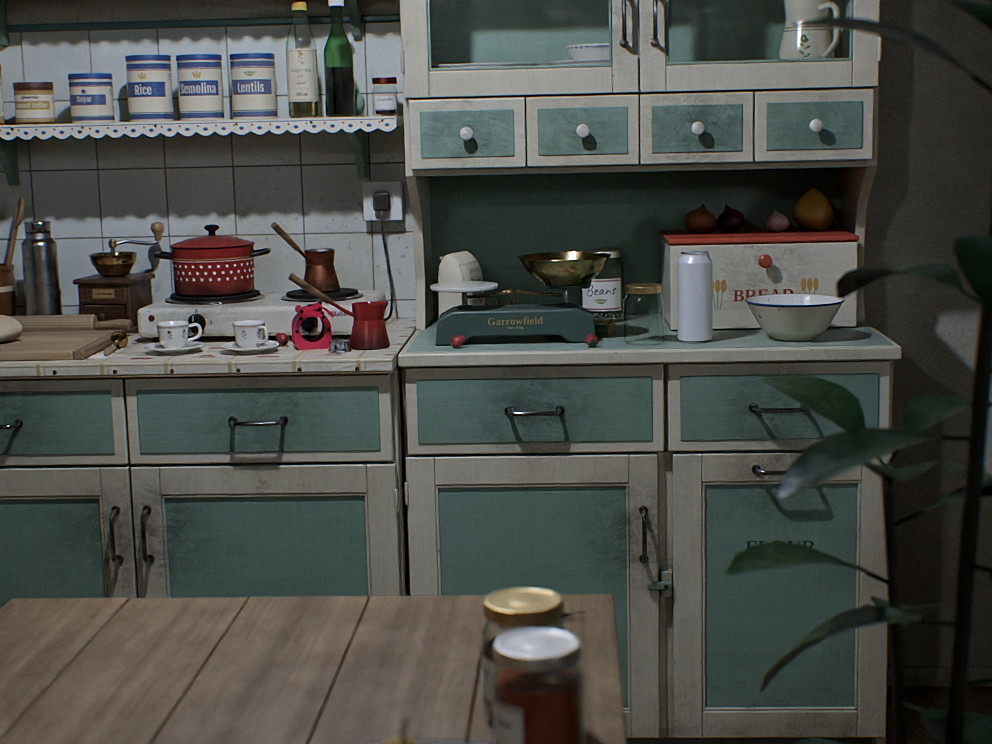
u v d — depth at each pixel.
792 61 2.899
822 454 1.341
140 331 3.020
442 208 3.284
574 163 2.949
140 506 2.860
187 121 3.082
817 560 1.516
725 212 3.130
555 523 2.891
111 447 2.841
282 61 3.253
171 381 2.818
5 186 3.326
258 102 3.128
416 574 2.914
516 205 3.275
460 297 3.034
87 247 3.340
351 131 3.067
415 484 2.884
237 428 2.824
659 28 2.899
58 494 2.864
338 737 1.334
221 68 3.152
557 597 1.355
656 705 2.934
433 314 3.323
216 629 1.628
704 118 2.920
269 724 1.366
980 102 3.205
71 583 2.900
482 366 2.848
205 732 1.352
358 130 3.161
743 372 2.819
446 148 2.953
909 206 3.247
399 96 3.253
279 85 3.262
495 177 3.267
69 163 3.311
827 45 2.996
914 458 3.337
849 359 2.787
